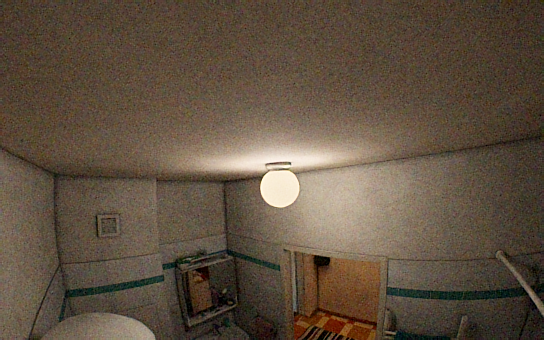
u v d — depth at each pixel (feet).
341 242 3.949
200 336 5.102
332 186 4.230
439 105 0.844
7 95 0.330
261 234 5.646
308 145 1.771
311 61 0.553
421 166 2.990
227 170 3.499
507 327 1.211
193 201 6.108
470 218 2.290
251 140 1.482
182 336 4.671
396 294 2.948
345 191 4.008
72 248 2.738
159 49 0.431
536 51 0.244
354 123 1.174
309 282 9.771
